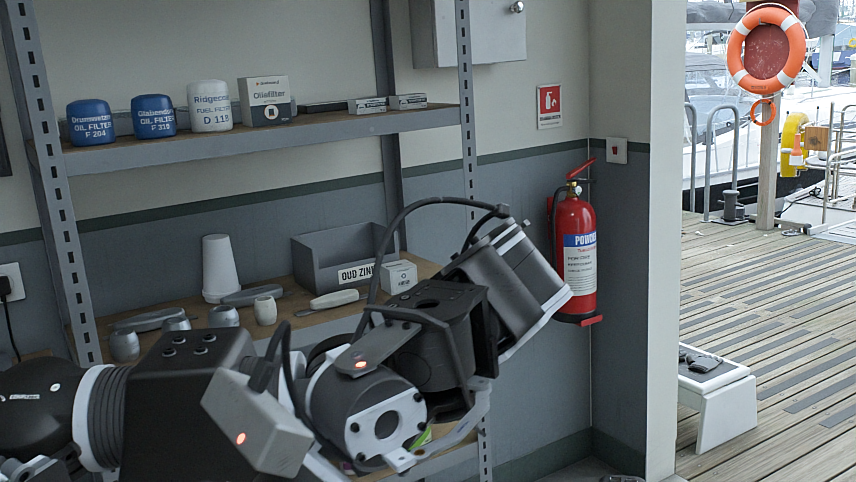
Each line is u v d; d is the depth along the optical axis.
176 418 0.663
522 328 0.536
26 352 1.640
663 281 2.341
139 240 1.723
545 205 2.364
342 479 0.425
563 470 2.623
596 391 2.619
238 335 0.731
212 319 1.506
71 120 1.312
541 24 2.223
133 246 1.718
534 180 2.320
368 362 0.432
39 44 1.197
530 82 2.242
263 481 0.420
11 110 1.540
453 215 2.182
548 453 2.577
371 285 0.508
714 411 2.653
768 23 5.117
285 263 1.928
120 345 1.410
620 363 2.485
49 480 0.503
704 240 5.350
